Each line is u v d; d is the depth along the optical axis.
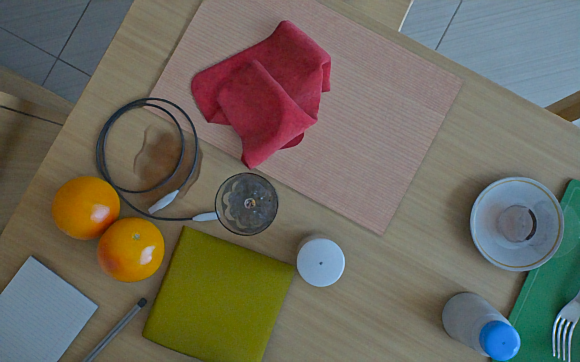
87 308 0.626
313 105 0.636
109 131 0.643
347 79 0.644
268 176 0.641
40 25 1.411
